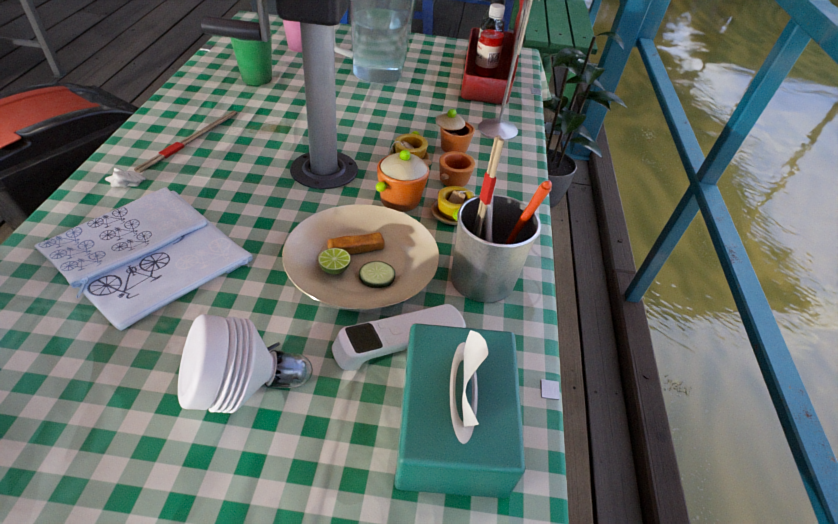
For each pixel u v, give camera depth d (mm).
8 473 488
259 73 1002
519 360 627
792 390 875
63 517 467
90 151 1354
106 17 2852
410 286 671
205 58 1083
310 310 652
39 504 472
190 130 899
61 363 572
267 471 511
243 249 699
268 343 613
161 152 837
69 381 558
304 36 673
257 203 782
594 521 1228
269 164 851
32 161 1261
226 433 534
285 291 669
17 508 469
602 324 1629
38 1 2910
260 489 498
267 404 560
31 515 466
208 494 491
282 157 867
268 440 532
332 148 806
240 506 486
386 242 739
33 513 467
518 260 627
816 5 951
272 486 501
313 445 533
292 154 875
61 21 2774
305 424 548
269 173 834
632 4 1790
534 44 2040
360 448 535
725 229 1161
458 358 531
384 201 786
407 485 492
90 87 1515
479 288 661
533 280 721
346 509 492
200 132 887
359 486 508
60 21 2769
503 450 468
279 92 1011
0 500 472
